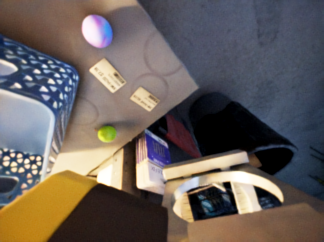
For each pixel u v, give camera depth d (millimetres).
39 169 310
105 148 359
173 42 952
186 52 1009
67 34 190
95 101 265
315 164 2916
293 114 1679
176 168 53
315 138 2162
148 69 239
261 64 1165
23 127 272
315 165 2955
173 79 259
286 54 1138
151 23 196
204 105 1189
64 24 183
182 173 52
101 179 431
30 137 291
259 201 2172
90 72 228
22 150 312
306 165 2876
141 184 296
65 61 212
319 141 2250
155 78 252
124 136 340
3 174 273
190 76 260
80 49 204
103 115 289
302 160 2668
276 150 975
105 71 229
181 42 959
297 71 1267
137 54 220
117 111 288
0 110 242
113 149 366
